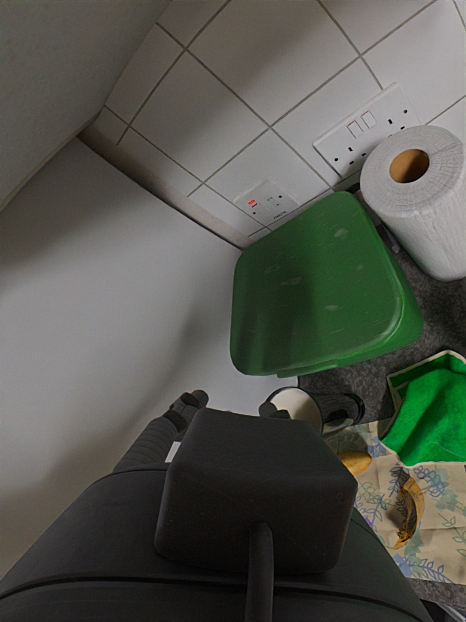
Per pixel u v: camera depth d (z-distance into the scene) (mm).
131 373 191
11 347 110
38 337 140
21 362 109
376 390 235
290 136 329
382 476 123
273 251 309
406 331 196
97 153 359
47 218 222
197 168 366
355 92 287
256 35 249
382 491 104
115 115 310
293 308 226
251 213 411
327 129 320
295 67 271
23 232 188
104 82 237
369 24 235
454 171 166
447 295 261
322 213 289
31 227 199
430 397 166
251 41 254
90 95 224
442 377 176
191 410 101
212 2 226
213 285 366
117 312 229
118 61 230
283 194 382
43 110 143
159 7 209
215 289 364
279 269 279
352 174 367
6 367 93
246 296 286
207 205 416
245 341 235
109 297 233
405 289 245
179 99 298
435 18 219
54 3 77
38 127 150
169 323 270
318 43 253
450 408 133
